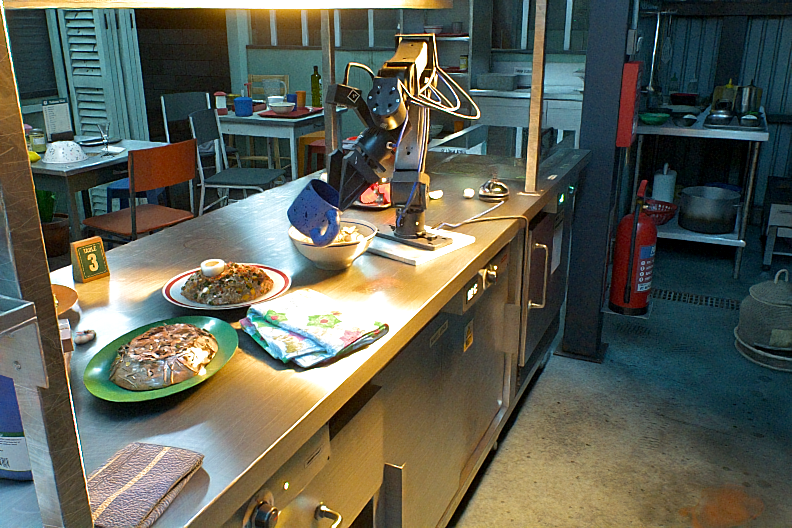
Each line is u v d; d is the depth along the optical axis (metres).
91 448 0.844
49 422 0.573
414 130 1.510
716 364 2.938
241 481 0.794
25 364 0.550
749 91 3.986
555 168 2.326
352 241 1.362
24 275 0.533
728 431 2.471
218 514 0.762
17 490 0.771
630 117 2.630
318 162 5.608
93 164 3.196
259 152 6.384
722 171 4.804
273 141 6.284
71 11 4.435
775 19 4.490
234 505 0.788
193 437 0.865
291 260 1.480
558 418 2.556
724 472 2.252
